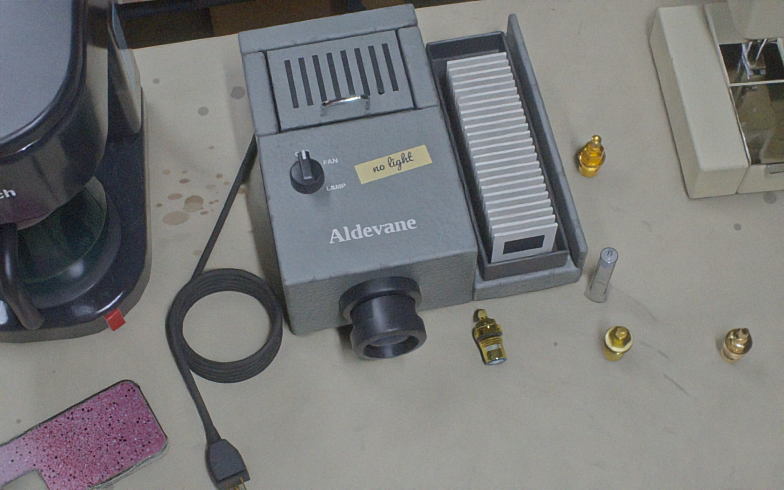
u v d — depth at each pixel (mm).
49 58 873
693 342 1117
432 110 1088
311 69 1107
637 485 1061
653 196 1181
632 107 1223
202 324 1128
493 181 1085
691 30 1187
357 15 1131
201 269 1145
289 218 1044
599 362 1110
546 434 1082
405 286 1043
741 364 1108
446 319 1129
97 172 1155
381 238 1035
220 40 1260
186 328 1127
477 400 1096
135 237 1126
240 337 1123
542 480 1064
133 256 1118
